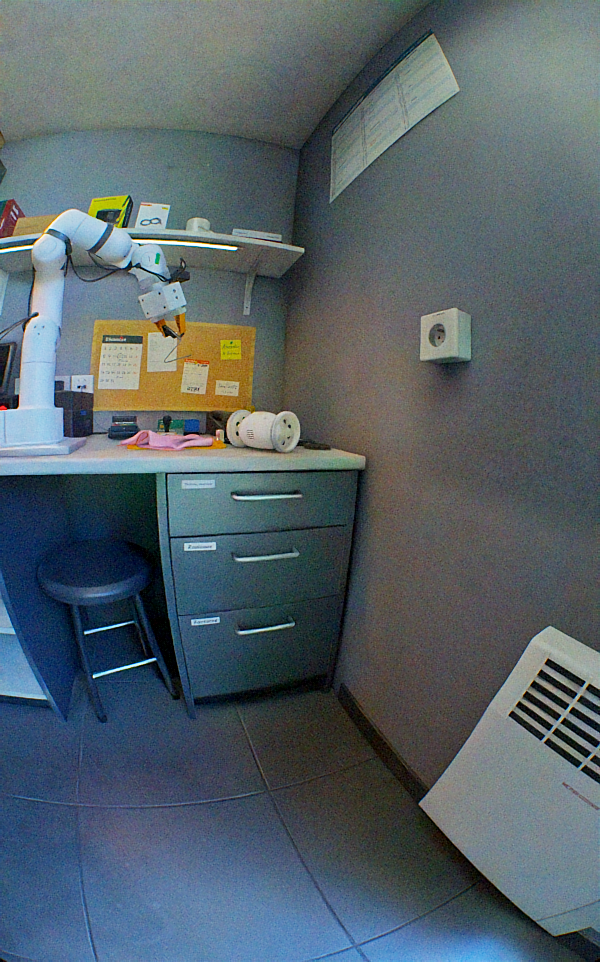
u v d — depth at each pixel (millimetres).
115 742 556
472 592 444
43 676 538
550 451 332
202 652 667
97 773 443
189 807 421
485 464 431
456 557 481
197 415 1165
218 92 621
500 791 222
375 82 465
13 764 356
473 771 273
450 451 497
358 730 700
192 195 950
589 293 247
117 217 739
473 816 239
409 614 582
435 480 530
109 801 377
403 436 608
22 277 788
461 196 384
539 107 171
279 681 767
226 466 591
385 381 652
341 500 718
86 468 497
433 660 506
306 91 640
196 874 249
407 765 511
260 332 1185
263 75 546
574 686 210
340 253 788
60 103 433
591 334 259
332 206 807
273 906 193
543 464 342
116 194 836
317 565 729
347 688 788
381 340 655
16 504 580
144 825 342
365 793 491
